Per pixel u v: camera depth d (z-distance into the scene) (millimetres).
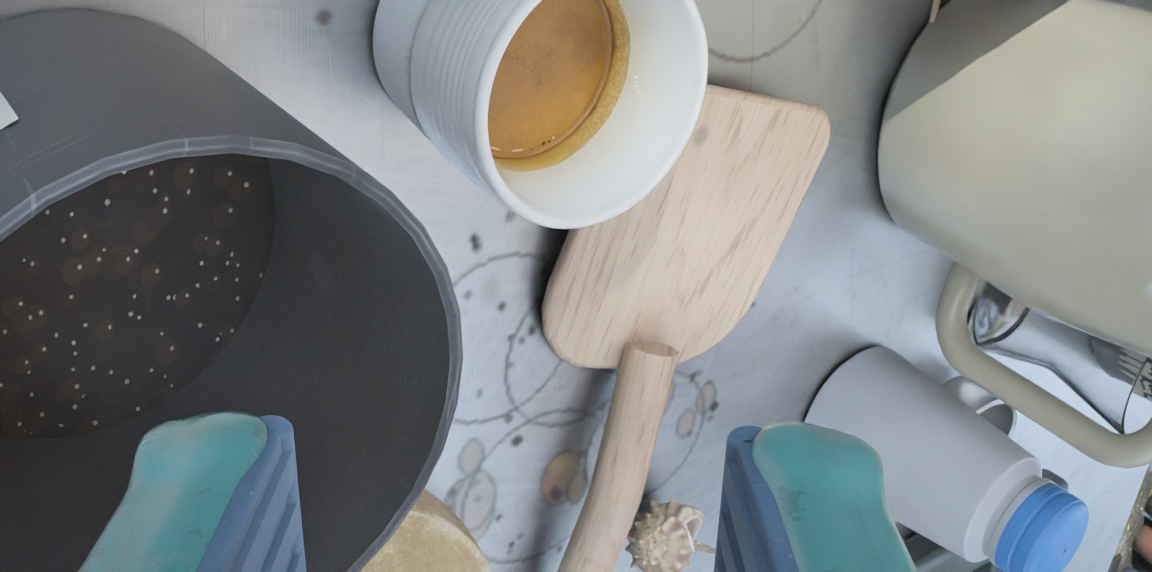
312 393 275
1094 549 758
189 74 220
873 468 100
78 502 263
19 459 270
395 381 253
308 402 274
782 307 442
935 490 436
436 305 231
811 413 476
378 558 333
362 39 297
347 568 241
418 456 243
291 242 291
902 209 437
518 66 286
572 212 279
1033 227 378
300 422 273
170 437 101
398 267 241
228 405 290
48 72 211
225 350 303
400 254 235
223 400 292
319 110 298
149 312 287
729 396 445
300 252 287
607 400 405
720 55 371
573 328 371
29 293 266
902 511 451
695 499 459
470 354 360
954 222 411
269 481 100
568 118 302
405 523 335
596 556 399
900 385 465
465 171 270
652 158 289
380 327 257
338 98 299
